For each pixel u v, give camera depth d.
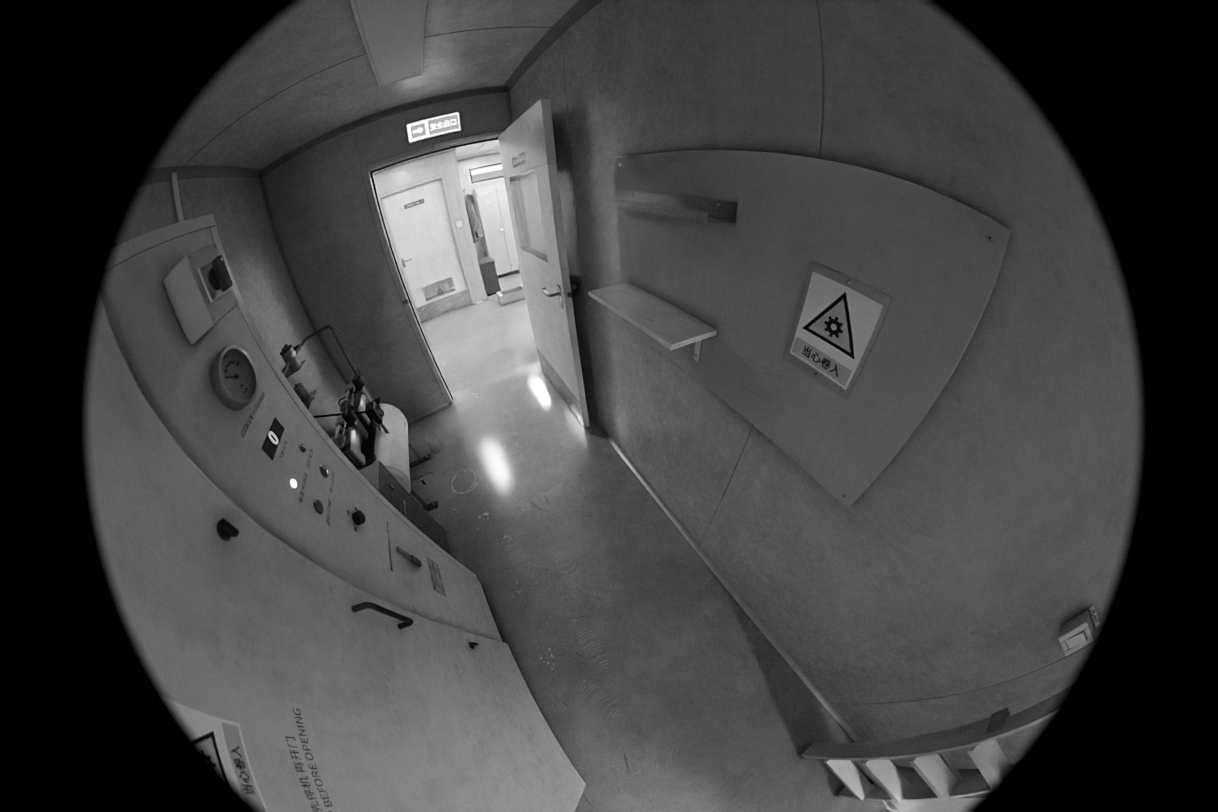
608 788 0.679
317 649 0.234
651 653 1.169
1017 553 0.193
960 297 0.244
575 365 1.843
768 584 1.058
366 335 1.781
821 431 0.619
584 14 0.435
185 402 0.138
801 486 0.759
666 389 1.235
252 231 0.682
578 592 1.409
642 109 0.608
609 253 1.169
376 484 1.058
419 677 0.434
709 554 1.461
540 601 1.373
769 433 0.783
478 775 0.320
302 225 1.036
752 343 0.716
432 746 0.297
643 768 0.752
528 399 2.521
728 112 0.430
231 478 0.219
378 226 1.384
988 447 0.266
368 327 1.758
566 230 1.423
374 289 1.631
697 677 1.062
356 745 0.161
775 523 0.914
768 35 0.215
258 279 0.813
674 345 0.755
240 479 0.240
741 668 1.062
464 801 0.220
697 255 0.743
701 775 0.694
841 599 0.700
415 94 0.841
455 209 3.261
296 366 1.067
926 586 0.415
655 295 0.995
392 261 1.589
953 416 0.328
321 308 1.450
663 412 1.335
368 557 0.556
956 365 0.290
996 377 0.230
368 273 1.539
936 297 0.284
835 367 0.527
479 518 1.729
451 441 2.210
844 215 0.365
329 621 0.298
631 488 1.857
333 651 0.264
